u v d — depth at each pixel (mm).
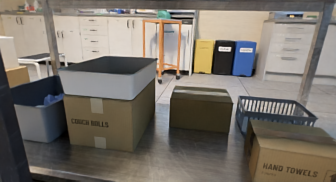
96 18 3043
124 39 3060
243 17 3160
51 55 1297
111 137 761
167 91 2276
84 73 693
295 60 2708
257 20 3134
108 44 3138
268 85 2660
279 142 616
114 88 695
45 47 3383
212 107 904
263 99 1057
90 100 721
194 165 706
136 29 2974
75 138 792
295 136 652
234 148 815
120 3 1111
